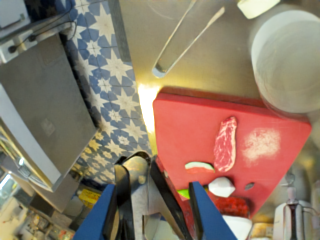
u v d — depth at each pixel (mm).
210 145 369
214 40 258
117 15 1011
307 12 186
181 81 322
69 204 3036
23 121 997
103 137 1884
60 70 1234
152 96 363
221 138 334
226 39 251
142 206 89
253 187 417
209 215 76
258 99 295
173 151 416
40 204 2613
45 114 1162
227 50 261
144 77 340
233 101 314
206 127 342
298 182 390
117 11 994
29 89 1012
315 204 336
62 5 1051
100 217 76
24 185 2052
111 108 1561
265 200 439
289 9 193
